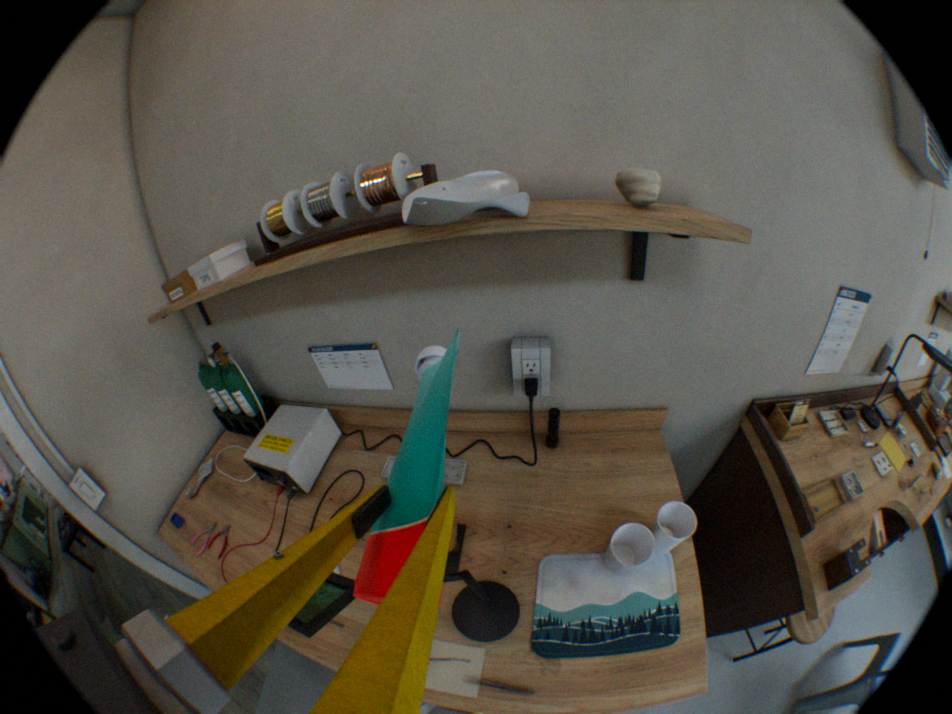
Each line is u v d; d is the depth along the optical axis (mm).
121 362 450
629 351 549
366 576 94
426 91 318
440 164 395
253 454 603
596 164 357
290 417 709
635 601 349
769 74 138
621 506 515
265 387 837
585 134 330
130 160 314
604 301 496
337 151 389
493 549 493
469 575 260
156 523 483
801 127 169
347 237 354
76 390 274
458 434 753
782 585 275
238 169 403
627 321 510
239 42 202
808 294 357
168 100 242
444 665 310
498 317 554
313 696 586
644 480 550
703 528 716
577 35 224
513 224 291
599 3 173
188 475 675
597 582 399
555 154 360
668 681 205
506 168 387
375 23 231
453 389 688
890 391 339
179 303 443
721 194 324
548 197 405
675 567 377
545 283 497
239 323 677
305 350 693
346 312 600
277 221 365
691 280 432
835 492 292
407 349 636
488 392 677
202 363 722
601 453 634
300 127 356
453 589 433
